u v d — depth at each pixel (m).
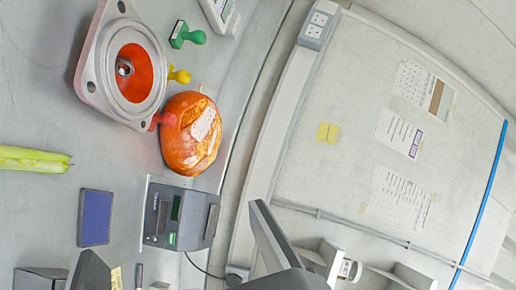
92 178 0.198
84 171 0.179
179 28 0.190
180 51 0.237
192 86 0.334
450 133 0.685
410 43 0.505
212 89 0.420
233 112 0.503
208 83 0.387
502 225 0.918
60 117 0.114
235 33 0.309
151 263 0.455
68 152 0.143
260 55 0.438
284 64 0.488
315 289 0.068
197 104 0.307
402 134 0.661
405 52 0.522
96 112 0.156
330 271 0.547
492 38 0.373
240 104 0.497
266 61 0.472
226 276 0.658
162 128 0.293
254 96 0.518
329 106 0.580
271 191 0.630
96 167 0.198
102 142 0.190
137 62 0.157
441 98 0.618
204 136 0.365
